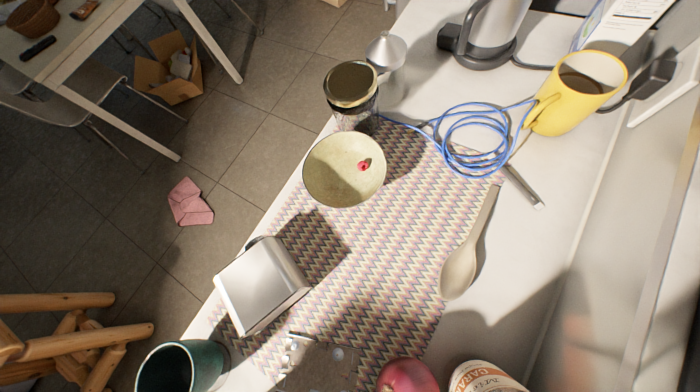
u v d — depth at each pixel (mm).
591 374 225
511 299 335
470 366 271
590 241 317
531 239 355
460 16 523
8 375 1120
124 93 2036
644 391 182
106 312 1426
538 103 371
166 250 1493
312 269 398
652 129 309
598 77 348
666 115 298
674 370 183
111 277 1500
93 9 1130
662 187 252
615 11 341
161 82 1904
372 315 359
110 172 1807
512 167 395
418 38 524
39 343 914
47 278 1588
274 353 366
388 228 397
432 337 337
